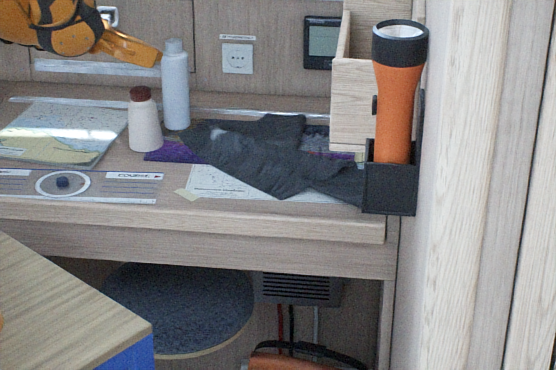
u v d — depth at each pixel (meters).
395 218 1.615
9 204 1.624
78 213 1.617
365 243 1.580
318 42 1.939
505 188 0.620
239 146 1.782
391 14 1.332
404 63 0.966
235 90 2.028
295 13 1.933
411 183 1.027
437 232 0.637
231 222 1.590
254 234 1.595
